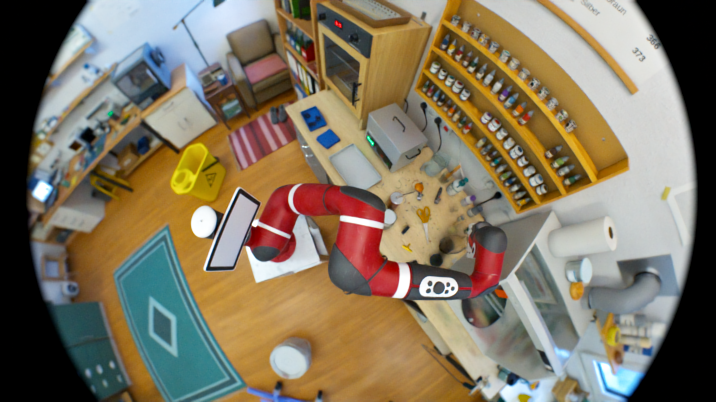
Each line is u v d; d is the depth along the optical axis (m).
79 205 1.105
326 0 0.739
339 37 0.715
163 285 1.403
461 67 0.630
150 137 1.796
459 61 0.645
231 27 1.550
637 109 0.208
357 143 1.112
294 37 1.313
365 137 1.103
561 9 0.249
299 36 1.219
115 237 1.449
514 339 0.703
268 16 1.705
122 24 0.698
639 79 0.171
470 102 0.739
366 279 0.389
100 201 1.485
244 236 0.578
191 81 1.553
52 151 0.712
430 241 0.963
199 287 1.474
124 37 0.797
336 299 1.595
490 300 0.817
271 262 0.936
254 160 1.948
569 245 0.441
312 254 0.970
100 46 0.660
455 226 0.999
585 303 0.440
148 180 1.753
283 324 1.474
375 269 0.400
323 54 0.929
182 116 1.596
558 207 0.589
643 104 0.188
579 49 0.277
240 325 1.417
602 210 0.409
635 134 0.237
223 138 2.018
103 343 0.848
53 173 0.811
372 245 0.406
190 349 1.233
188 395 1.027
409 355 1.456
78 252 1.229
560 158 0.475
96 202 1.406
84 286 1.110
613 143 0.306
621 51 0.180
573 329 0.472
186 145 1.954
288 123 2.129
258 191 1.850
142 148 1.622
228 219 0.470
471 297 0.450
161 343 1.178
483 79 0.622
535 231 0.572
